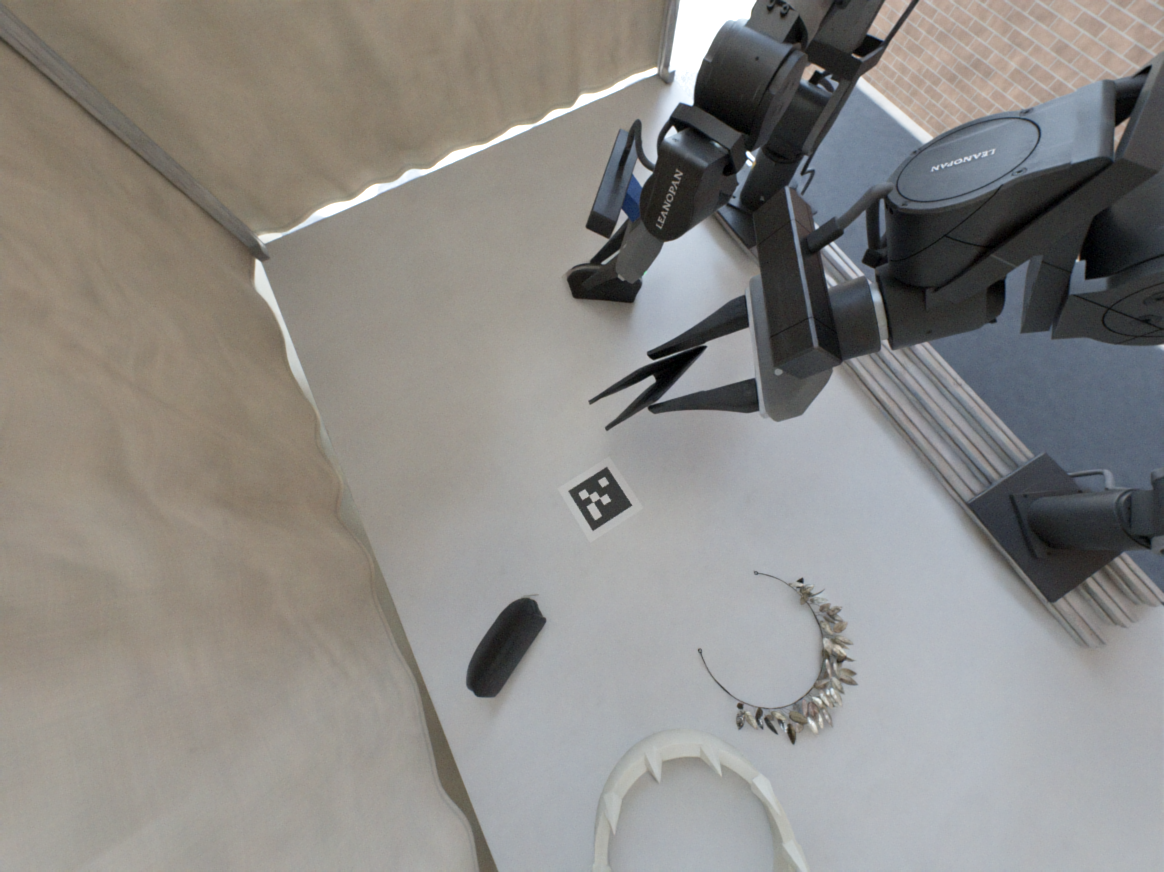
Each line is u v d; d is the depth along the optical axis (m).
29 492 0.221
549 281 0.596
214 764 0.230
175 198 0.503
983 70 3.072
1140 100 0.143
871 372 0.518
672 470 0.508
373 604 0.459
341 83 0.520
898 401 0.506
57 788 0.173
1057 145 0.152
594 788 0.414
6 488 0.213
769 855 0.394
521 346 0.565
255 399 0.436
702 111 0.313
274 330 0.561
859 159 1.598
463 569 0.480
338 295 0.599
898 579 0.464
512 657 0.419
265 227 0.624
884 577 0.465
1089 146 0.145
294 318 0.589
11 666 0.180
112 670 0.213
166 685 0.231
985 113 3.182
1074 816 0.397
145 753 0.205
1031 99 2.933
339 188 0.627
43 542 0.207
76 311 0.289
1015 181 0.157
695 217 0.333
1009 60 2.931
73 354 0.281
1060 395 1.290
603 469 0.511
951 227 0.176
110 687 0.208
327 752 0.298
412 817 0.359
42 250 0.294
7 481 0.216
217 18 0.424
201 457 0.331
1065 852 0.389
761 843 0.397
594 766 0.419
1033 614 0.450
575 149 0.671
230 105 0.490
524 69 0.611
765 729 0.425
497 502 0.502
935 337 0.235
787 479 0.501
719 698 0.434
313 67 0.499
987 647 0.441
